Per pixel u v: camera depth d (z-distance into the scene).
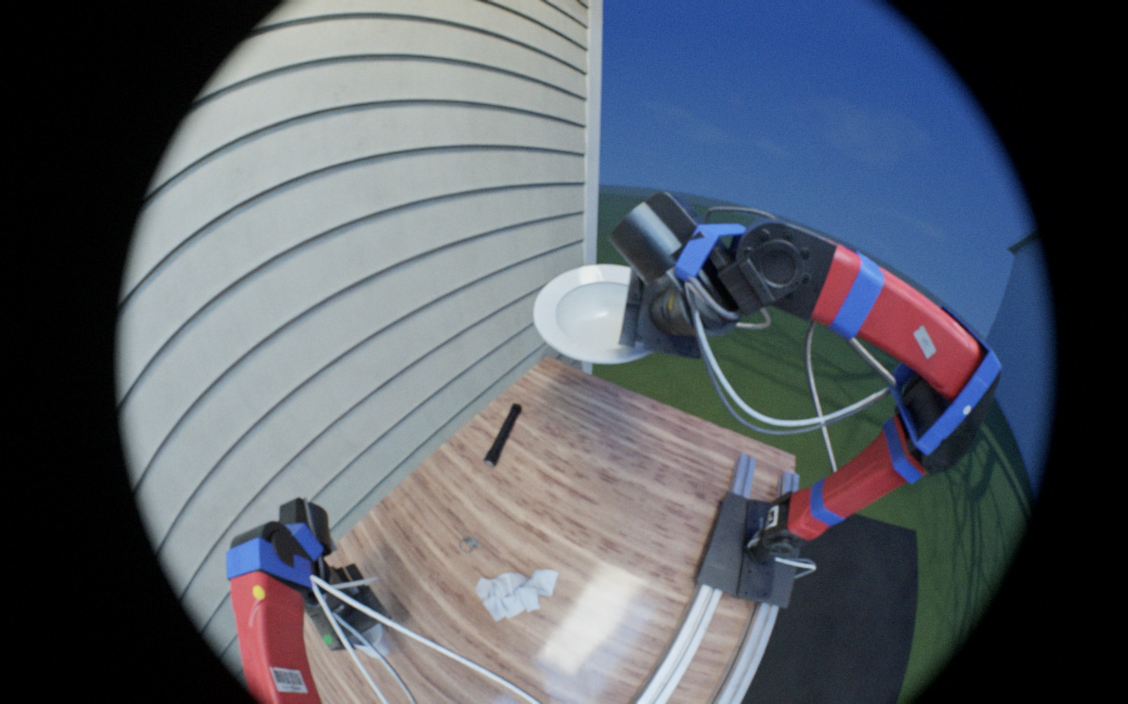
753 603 0.283
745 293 0.151
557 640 0.270
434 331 0.572
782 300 0.144
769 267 0.134
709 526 0.430
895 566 0.518
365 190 0.302
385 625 0.173
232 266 0.129
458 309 0.618
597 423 0.648
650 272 0.196
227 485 0.134
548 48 0.404
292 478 0.290
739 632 0.249
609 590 0.346
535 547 0.407
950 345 0.065
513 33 0.302
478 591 0.314
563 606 0.321
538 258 0.820
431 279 0.517
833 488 0.201
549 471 0.539
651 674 0.208
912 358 0.096
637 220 0.179
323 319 0.325
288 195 0.179
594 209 0.967
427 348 0.566
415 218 0.423
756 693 0.339
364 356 0.427
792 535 0.239
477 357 0.728
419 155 0.359
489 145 0.483
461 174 0.461
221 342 0.137
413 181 0.376
